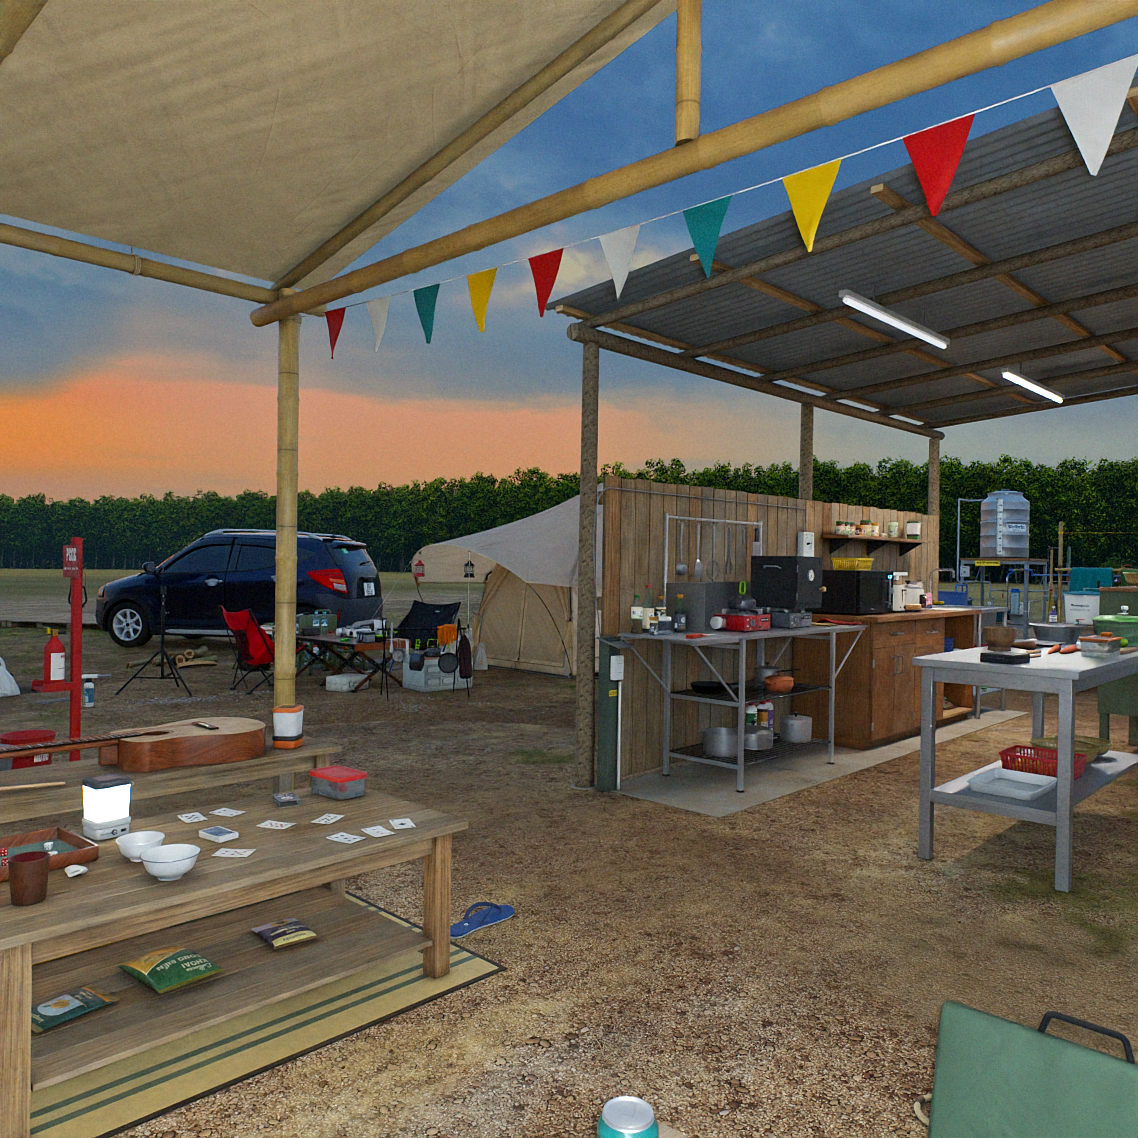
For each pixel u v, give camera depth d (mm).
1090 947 2895
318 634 9108
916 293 4570
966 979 2656
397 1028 2329
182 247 3525
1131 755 4494
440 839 2601
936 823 4278
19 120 2682
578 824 4174
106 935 1963
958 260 4422
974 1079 1458
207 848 2356
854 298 4461
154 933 2608
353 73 2677
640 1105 1035
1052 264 4553
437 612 9825
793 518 6286
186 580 11773
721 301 4839
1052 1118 1375
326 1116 1957
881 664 5986
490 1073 2131
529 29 2616
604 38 2585
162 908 2049
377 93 2783
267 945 2539
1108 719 5700
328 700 7741
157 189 3111
